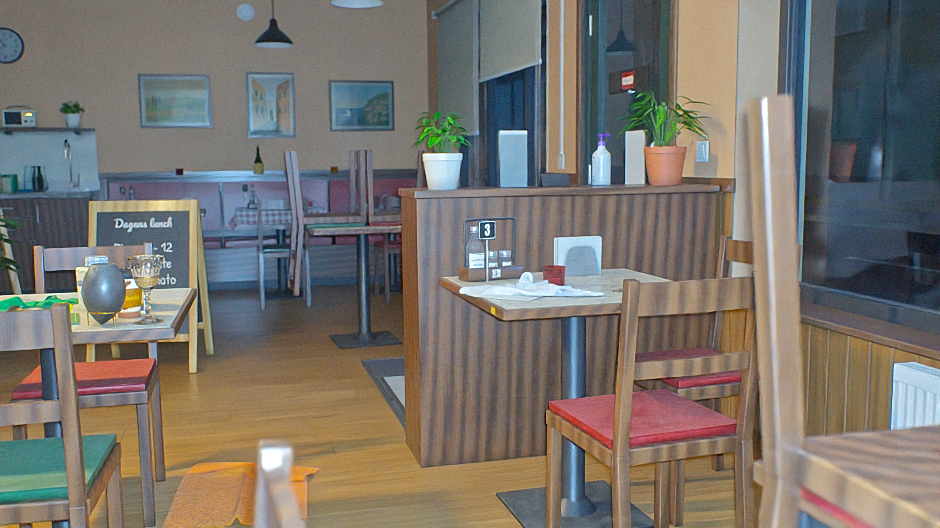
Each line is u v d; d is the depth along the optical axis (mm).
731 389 2701
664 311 2012
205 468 3234
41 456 2014
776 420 973
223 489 3024
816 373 2926
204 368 4823
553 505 2441
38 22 7535
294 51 8116
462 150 8009
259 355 5134
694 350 3055
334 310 6657
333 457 3352
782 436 976
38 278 2941
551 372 3316
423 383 3189
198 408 4039
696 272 3429
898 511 833
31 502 1804
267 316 6427
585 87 4776
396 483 3076
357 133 8352
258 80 8045
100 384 2664
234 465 3263
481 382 3247
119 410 4020
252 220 6919
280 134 8151
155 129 7878
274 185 8072
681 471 2672
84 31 7636
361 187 5224
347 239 7920
